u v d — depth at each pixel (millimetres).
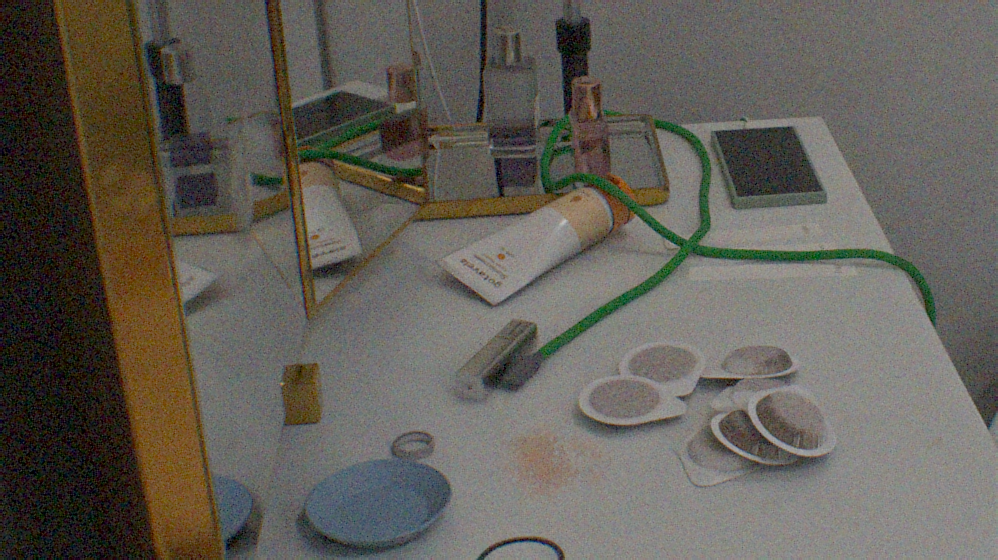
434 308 1108
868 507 887
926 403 989
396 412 981
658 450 941
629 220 1208
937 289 1934
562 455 937
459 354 1048
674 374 1005
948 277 1930
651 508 887
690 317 1095
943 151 1864
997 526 869
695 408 985
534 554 848
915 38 1805
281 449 942
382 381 1016
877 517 878
